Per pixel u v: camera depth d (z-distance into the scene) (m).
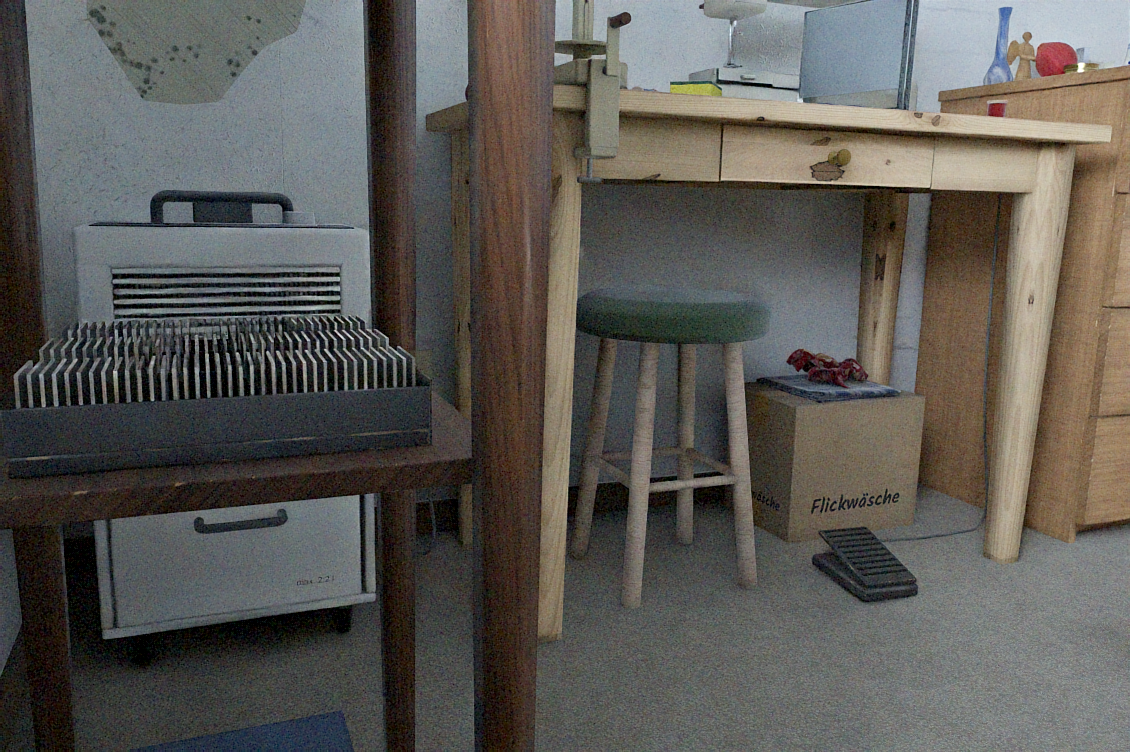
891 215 1.822
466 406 1.560
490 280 0.517
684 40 1.716
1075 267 1.664
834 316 1.960
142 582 1.137
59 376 0.525
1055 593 1.482
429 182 1.582
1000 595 1.469
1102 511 1.694
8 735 1.017
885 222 1.819
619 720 1.090
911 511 1.777
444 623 1.329
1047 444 1.738
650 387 1.361
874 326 1.861
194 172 1.440
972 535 1.739
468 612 1.366
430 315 1.625
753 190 1.830
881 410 1.701
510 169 0.510
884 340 1.876
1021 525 1.600
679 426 1.597
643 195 1.740
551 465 1.229
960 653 1.274
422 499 1.680
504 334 0.527
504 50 0.496
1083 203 1.643
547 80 0.508
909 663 1.242
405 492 0.889
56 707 0.804
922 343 2.027
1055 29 2.051
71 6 1.339
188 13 1.397
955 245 1.925
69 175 1.376
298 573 1.211
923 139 1.384
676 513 1.825
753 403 1.749
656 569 1.543
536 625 0.570
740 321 1.327
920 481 2.054
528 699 0.578
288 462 0.553
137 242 1.070
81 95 1.364
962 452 1.935
